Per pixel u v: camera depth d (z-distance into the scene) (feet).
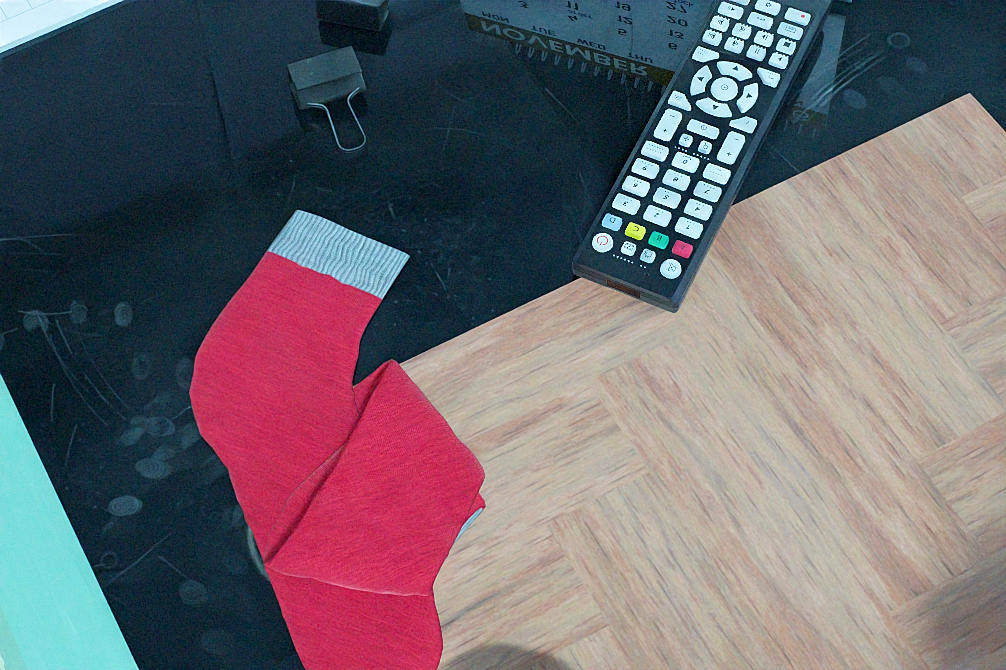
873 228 2.498
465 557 2.224
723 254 2.475
